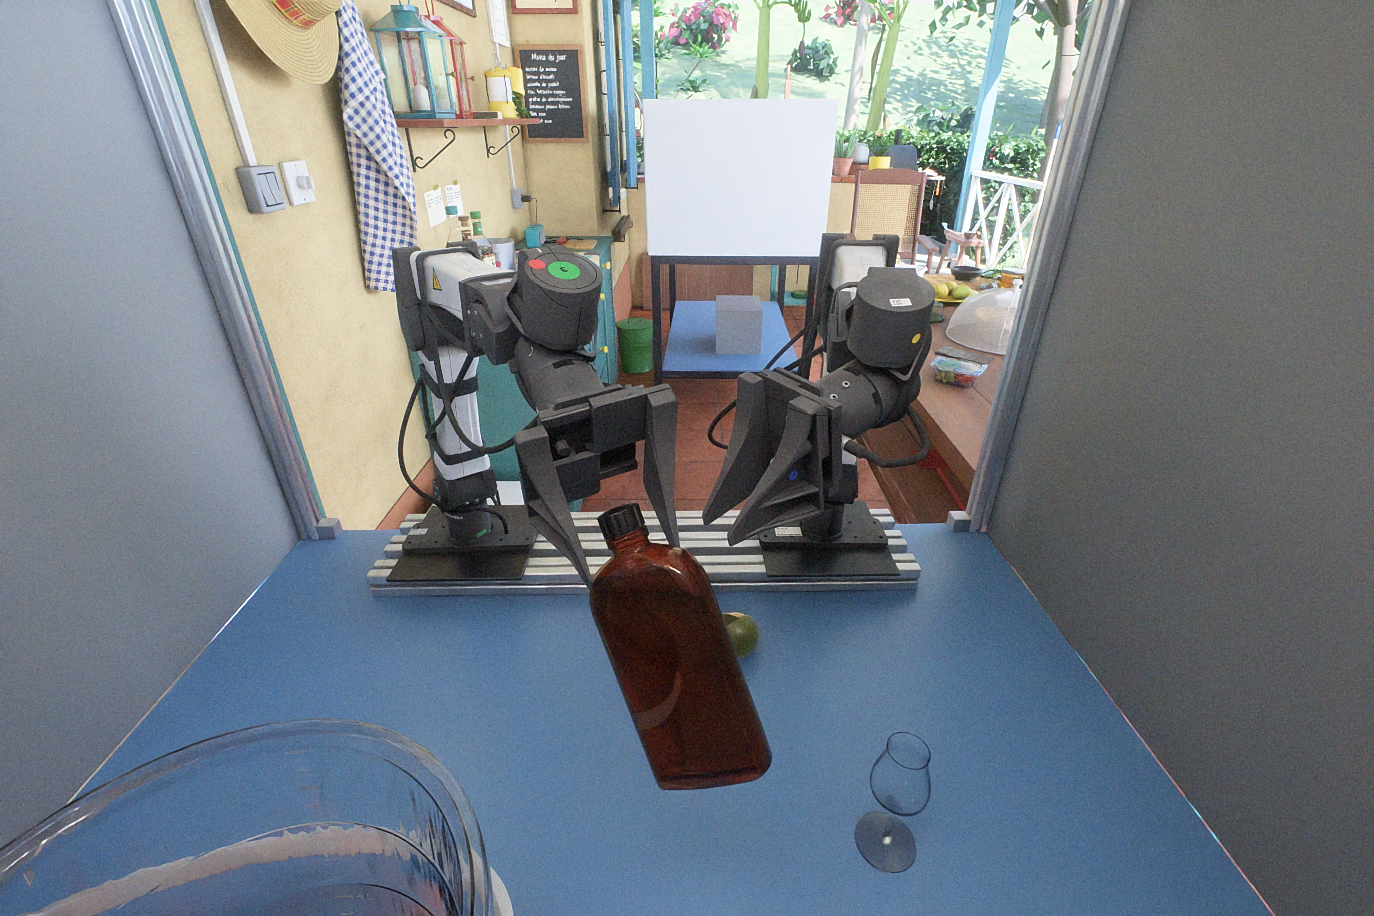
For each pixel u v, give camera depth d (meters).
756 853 0.612
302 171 1.353
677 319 4.096
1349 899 0.500
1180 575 0.666
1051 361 0.891
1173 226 0.671
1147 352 0.709
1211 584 0.627
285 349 1.315
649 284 5.090
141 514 0.751
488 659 0.831
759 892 0.581
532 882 0.589
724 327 3.420
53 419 0.646
